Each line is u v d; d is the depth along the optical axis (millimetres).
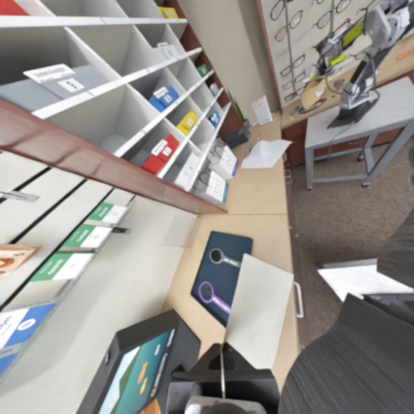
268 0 616
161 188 347
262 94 1024
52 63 229
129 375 273
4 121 171
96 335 331
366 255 722
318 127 704
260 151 615
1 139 224
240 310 159
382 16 329
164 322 366
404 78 545
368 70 442
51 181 307
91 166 277
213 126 600
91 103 229
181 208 608
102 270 358
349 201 918
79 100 206
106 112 294
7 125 179
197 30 758
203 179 620
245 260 200
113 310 365
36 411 251
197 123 463
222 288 367
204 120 529
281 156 537
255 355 177
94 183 371
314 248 891
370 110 561
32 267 270
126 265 406
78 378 298
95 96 225
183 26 504
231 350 122
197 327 352
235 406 66
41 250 282
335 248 822
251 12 668
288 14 643
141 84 335
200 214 685
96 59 239
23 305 226
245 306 167
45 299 250
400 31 327
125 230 415
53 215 302
